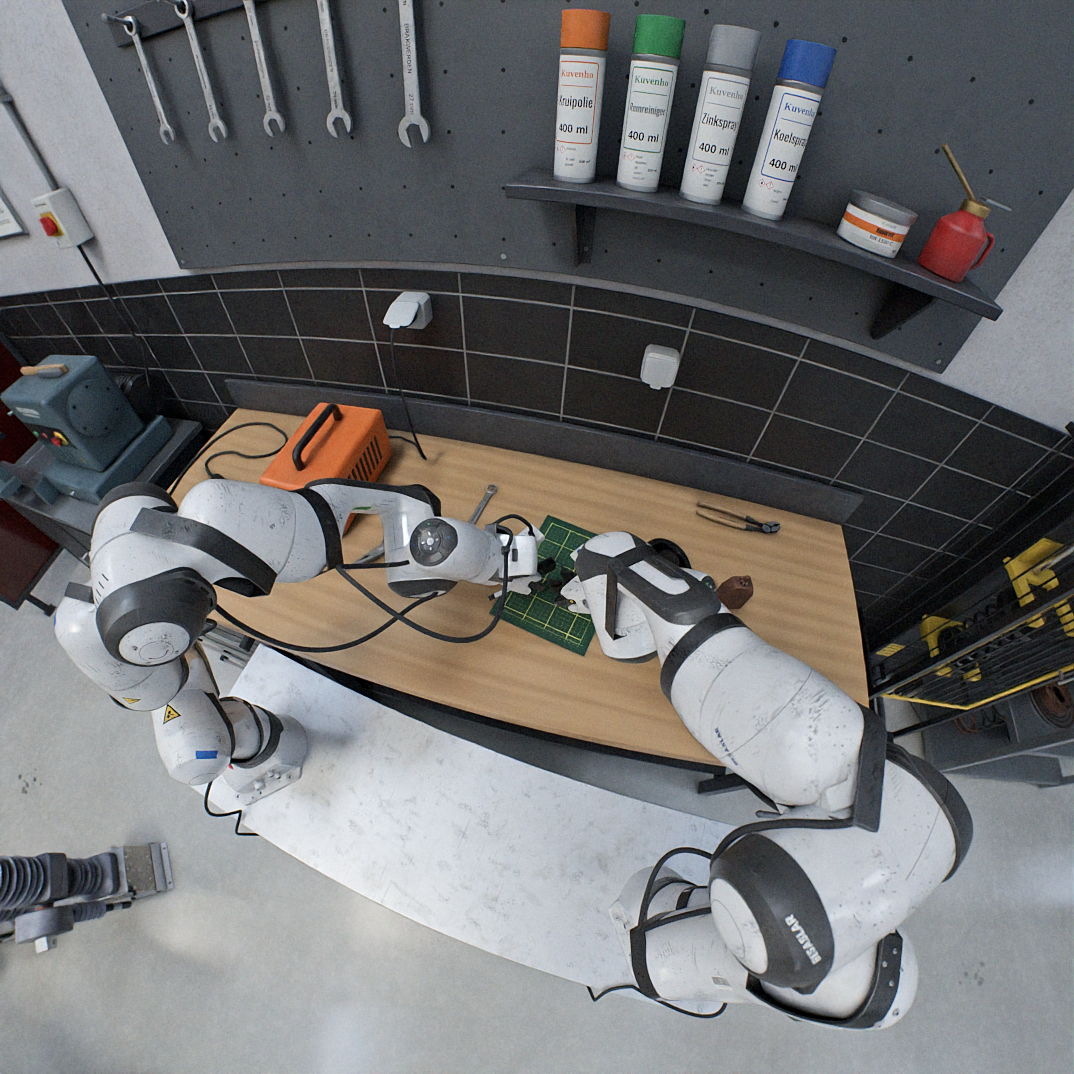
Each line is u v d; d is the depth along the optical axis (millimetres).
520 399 1098
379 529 1060
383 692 1526
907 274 470
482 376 1066
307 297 964
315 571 489
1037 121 338
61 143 657
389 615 930
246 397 1293
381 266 874
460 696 835
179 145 645
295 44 492
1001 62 310
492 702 830
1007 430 726
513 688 848
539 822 784
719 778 1345
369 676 850
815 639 909
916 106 389
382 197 716
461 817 786
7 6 423
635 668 875
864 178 490
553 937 656
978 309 461
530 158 616
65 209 767
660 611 410
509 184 541
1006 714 1106
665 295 793
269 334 1083
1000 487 840
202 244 845
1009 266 490
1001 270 500
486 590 972
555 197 543
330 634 898
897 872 193
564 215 689
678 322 825
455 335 983
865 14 332
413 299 883
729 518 1108
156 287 995
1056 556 759
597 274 769
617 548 539
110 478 1184
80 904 874
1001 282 514
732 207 540
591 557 550
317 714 890
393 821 773
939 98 370
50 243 903
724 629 373
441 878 714
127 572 324
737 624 375
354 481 580
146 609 316
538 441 1174
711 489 1147
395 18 456
